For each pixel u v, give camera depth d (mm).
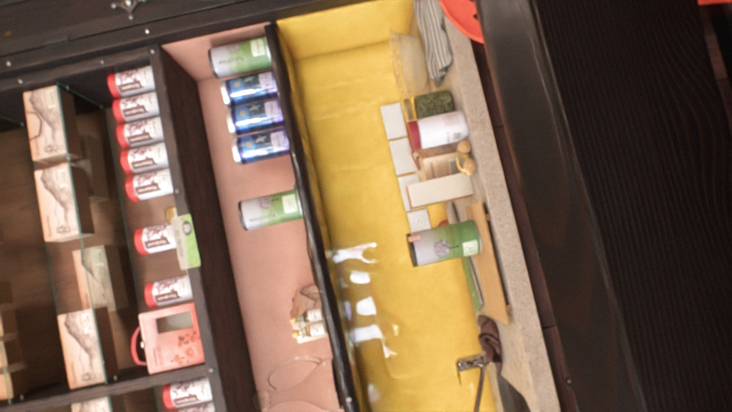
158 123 1392
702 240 388
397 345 1624
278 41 1428
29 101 1401
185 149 1436
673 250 387
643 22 405
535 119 417
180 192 1353
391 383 1613
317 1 1364
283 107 1406
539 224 424
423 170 1377
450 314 1633
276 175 1681
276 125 1467
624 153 394
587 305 401
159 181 1378
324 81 1705
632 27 404
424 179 1396
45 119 1396
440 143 1202
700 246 387
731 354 380
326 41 1611
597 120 397
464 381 1614
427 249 1216
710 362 379
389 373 1616
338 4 1405
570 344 415
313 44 1612
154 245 1366
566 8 406
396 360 1620
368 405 1606
